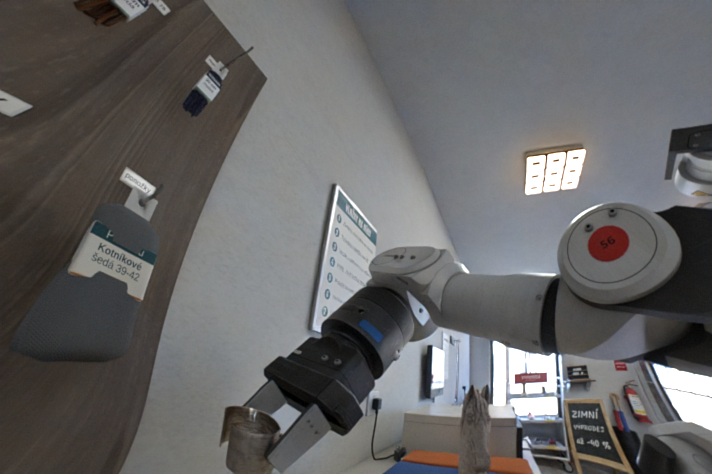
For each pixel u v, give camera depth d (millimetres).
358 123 1079
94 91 246
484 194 2370
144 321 285
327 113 855
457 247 3345
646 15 950
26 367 185
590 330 152
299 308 614
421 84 1526
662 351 159
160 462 271
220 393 386
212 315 409
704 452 456
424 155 2049
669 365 153
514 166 2009
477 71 1389
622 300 126
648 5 925
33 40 211
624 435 2449
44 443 191
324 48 890
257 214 537
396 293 330
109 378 230
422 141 1928
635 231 134
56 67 219
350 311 288
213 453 338
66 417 200
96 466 212
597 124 1492
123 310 207
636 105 1298
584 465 2612
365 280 914
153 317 298
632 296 122
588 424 2571
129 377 249
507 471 504
